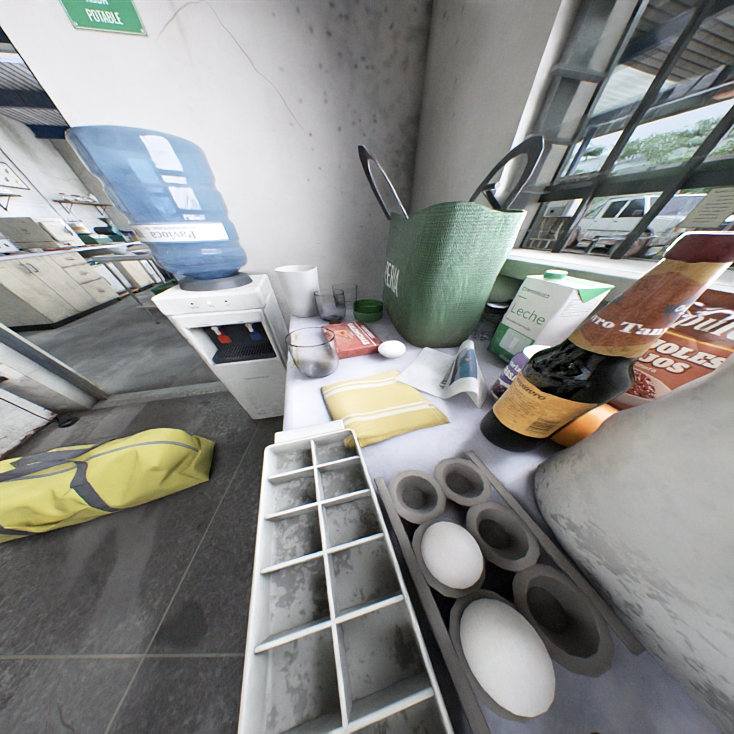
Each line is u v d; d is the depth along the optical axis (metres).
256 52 0.576
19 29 0.495
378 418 0.301
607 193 0.427
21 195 2.956
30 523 0.732
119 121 0.612
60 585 0.696
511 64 0.426
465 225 0.291
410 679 0.127
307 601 0.158
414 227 0.361
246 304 0.734
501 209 0.358
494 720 0.121
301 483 0.230
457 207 0.278
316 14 0.554
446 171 0.660
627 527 0.128
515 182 0.503
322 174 0.781
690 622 0.111
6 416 1.095
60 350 2.046
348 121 0.700
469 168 0.576
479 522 0.196
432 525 0.171
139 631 0.614
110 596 0.673
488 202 0.542
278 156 0.725
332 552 0.169
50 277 2.494
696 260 0.110
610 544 0.140
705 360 0.211
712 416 0.098
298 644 0.142
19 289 2.206
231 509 0.873
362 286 1.132
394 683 0.129
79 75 0.550
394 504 0.197
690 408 0.107
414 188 0.847
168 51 0.551
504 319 0.405
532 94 0.408
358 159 0.771
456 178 0.627
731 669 0.102
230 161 0.712
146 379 1.631
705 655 0.109
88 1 0.487
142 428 1.234
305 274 0.538
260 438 1.162
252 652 0.126
